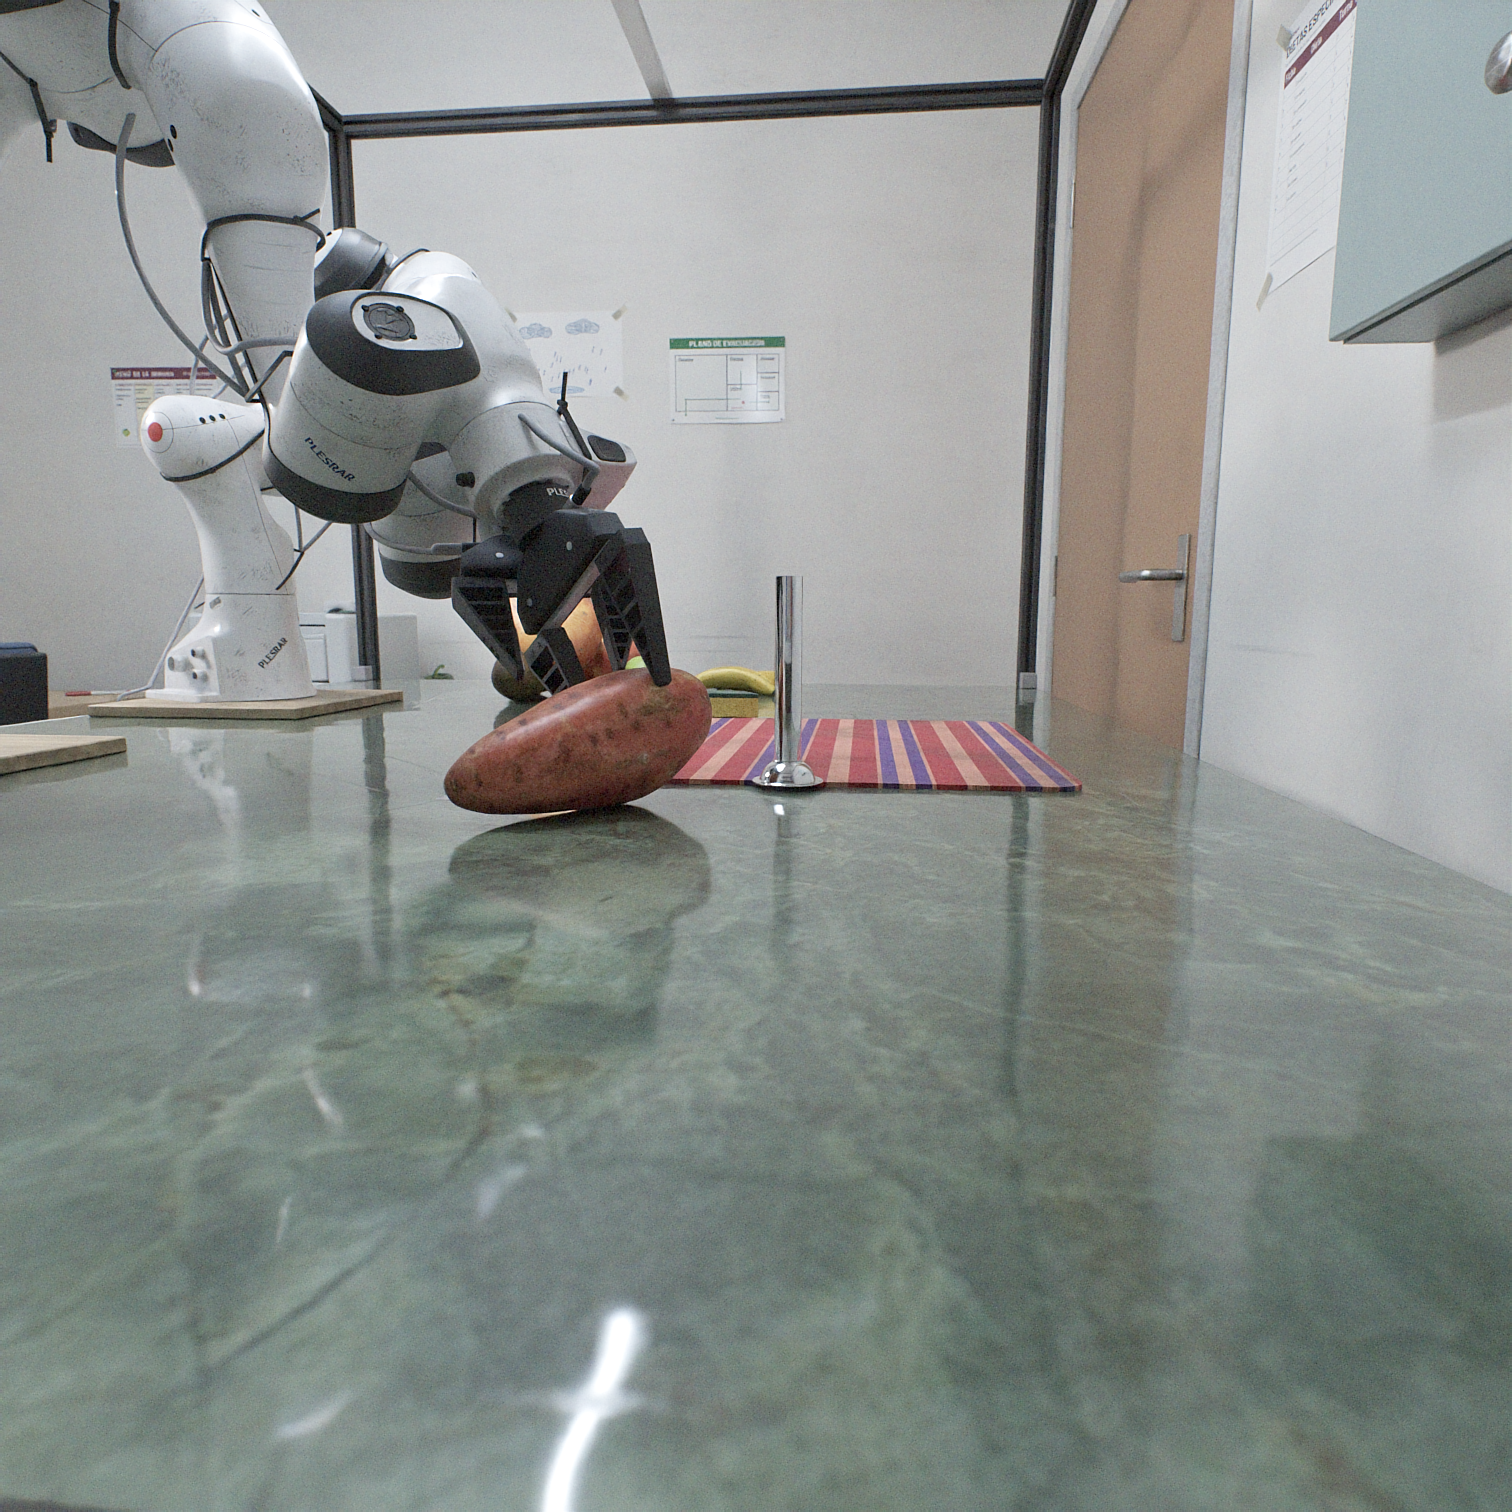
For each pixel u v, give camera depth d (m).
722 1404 0.161
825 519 2.463
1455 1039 0.301
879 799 0.686
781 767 0.720
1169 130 1.533
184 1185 0.222
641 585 0.627
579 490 0.655
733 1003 0.327
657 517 2.494
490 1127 0.248
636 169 2.374
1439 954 0.376
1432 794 0.835
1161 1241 0.204
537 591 0.699
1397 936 0.397
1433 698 0.835
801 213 2.360
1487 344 0.772
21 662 1.867
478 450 0.672
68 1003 0.325
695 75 2.333
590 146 2.374
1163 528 1.534
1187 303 1.442
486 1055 0.288
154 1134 0.244
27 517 2.624
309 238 0.733
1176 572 1.435
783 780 0.715
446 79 2.377
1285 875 0.490
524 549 0.699
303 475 0.685
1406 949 0.382
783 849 0.540
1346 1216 0.212
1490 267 0.658
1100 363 1.919
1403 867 0.506
